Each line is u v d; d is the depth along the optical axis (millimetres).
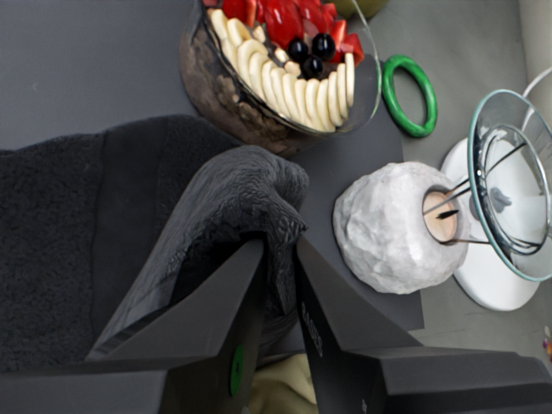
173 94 251
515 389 58
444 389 54
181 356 66
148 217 227
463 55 478
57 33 214
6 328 190
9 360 190
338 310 86
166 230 143
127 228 221
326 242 322
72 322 207
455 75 464
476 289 439
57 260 204
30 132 204
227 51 212
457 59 469
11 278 192
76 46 219
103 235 215
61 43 215
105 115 226
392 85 371
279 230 100
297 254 105
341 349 75
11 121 199
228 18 216
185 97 256
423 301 400
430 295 408
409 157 401
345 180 339
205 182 128
